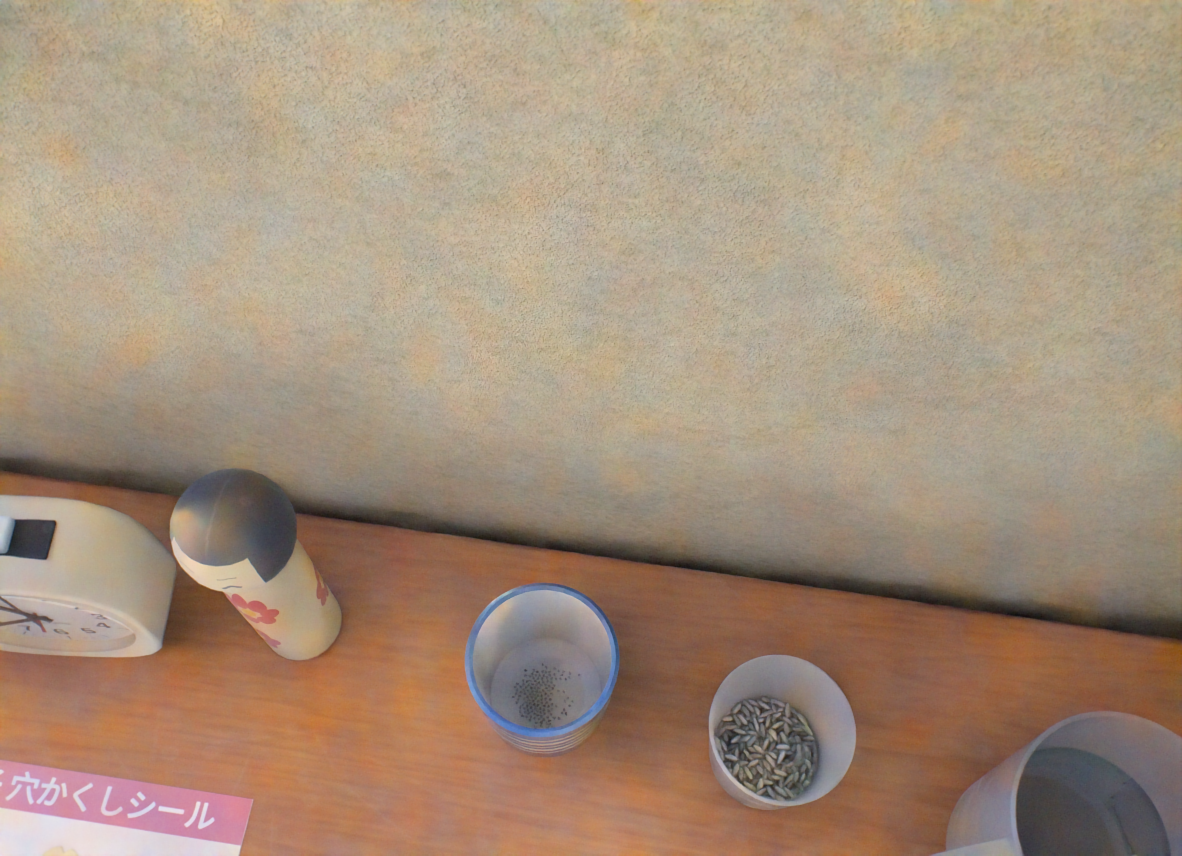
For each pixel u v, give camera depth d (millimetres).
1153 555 548
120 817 557
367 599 607
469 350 465
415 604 606
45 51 340
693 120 326
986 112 307
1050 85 295
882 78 301
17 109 366
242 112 352
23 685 585
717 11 289
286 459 598
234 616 602
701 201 358
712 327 423
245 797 563
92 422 591
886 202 346
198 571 460
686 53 304
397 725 579
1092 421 444
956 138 317
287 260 424
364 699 584
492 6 299
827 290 391
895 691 590
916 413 458
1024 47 285
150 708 581
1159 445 453
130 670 589
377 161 364
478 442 544
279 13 312
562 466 555
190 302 463
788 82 308
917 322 401
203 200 397
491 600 608
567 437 525
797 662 596
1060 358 408
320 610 556
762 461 518
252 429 569
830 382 446
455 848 555
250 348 491
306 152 365
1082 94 296
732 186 349
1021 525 539
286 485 632
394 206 384
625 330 434
